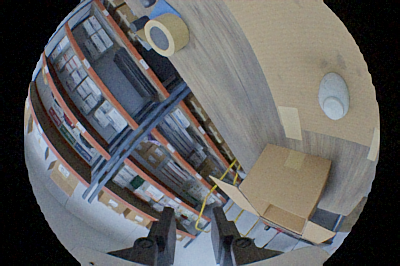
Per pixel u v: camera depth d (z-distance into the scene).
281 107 0.309
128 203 1.450
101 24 1.075
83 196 1.121
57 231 0.573
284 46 0.196
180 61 0.434
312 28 0.128
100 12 0.858
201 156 2.413
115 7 0.974
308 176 0.302
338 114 0.136
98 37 1.159
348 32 0.055
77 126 1.046
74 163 1.239
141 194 1.745
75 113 1.283
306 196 0.271
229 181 2.697
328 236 0.180
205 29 0.278
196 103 1.808
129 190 1.913
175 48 0.317
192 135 2.070
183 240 2.293
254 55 0.258
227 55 0.304
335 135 0.230
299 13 0.123
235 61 0.304
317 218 1.378
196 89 0.504
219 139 2.117
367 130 0.133
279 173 0.361
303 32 0.148
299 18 0.132
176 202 1.828
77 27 0.996
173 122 1.887
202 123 2.055
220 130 0.621
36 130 0.751
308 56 0.175
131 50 1.214
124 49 1.215
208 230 2.251
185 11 0.260
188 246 2.154
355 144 0.185
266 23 0.183
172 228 0.087
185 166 1.816
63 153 1.107
